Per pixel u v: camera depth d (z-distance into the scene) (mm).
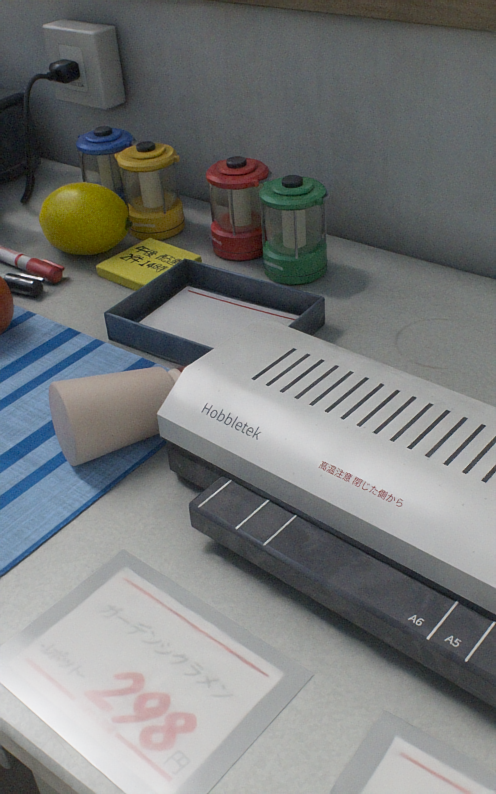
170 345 722
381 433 520
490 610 456
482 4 687
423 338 740
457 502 472
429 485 482
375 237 886
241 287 800
